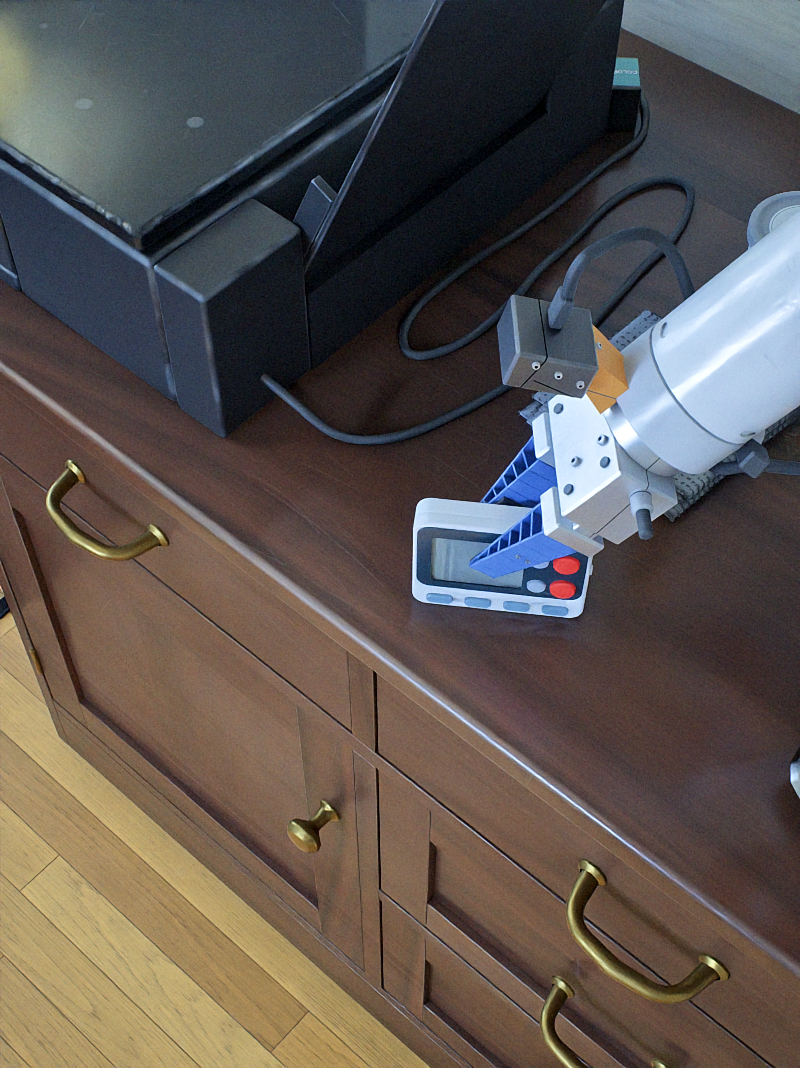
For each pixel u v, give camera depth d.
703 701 0.839
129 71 0.952
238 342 0.905
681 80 1.184
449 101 0.849
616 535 0.765
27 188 0.920
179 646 1.215
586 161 1.124
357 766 1.074
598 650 0.859
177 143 0.909
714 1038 0.934
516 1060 1.291
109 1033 1.500
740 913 0.763
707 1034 0.941
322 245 0.898
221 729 1.279
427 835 1.066
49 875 1.603
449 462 0.945
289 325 0.939
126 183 0.886
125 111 0.928
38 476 1.165
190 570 1.061
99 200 0.877
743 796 0.803
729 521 0.916
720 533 0.911
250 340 0.914
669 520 0.917
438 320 1.021
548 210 1.082
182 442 0.954
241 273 0.868
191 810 1.497
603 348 0.718
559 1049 1.034
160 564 1.097
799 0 1.182
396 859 1.148
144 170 0.894
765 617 0.873
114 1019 1.509
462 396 0.979
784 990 0.826
